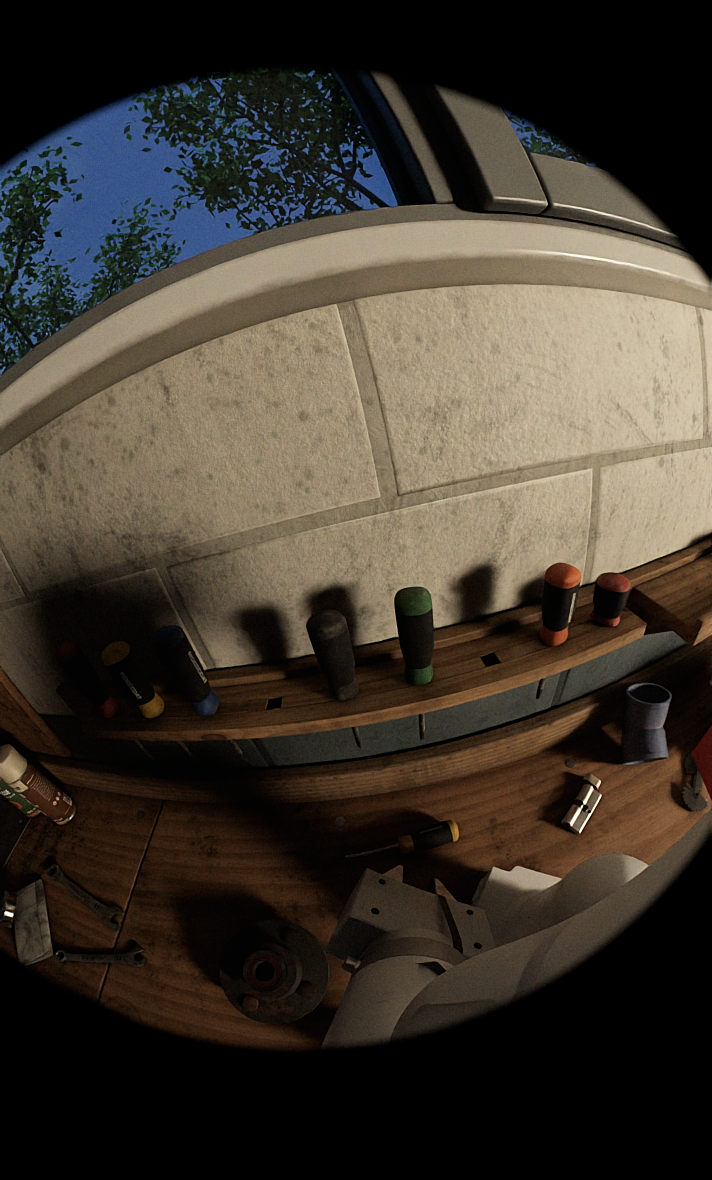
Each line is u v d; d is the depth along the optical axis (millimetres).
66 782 506
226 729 264
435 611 296
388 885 178
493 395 212
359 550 273
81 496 264
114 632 329
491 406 216
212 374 219
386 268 144
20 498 266
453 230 122
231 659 332
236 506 263
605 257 107
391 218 157
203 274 143
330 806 411
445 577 280
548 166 96
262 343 208
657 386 180
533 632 259
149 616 316
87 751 466
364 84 95
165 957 206
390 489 251
